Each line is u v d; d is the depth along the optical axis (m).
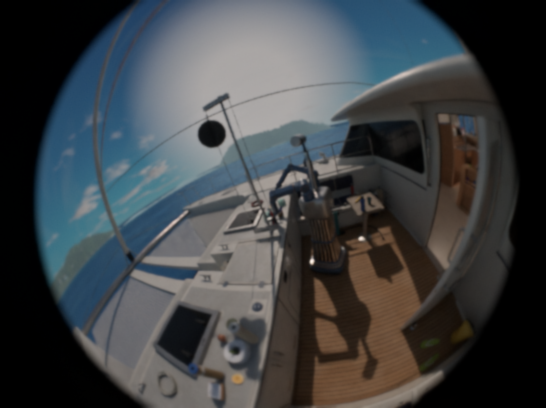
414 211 1.648
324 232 1.682
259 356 0.522
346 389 0.425
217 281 1.217
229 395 0.257
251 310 0.857
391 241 1.879
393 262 1.550
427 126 0.926
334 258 1.786
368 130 2.444
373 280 1.489
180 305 0.944
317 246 1.833
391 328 0.822
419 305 0.825
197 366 0.320
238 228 2.010
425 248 1.383
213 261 1.809
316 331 1.199
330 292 1.624
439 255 1.126
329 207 1.527
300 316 1.455
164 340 0.606
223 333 0.700
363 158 2.841
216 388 0.286
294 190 1.461
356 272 1.728
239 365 0.468
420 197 1.443
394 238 1.895
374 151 2.589
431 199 1.193
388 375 0.351
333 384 0.535
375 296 1.280
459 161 1.731
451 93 0.220
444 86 0.200
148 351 0.504
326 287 1.718
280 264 1.220
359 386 0.398
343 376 0.585
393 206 2.370
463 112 0.324
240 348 0.550
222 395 0.240
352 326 1.086
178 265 2.063
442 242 1.233
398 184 2.026
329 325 1.213
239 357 0.493
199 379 0.334
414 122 1.065
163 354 0.435
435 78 0.186
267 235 1.702
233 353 0.516
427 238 1.344
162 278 1.796
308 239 2.791
